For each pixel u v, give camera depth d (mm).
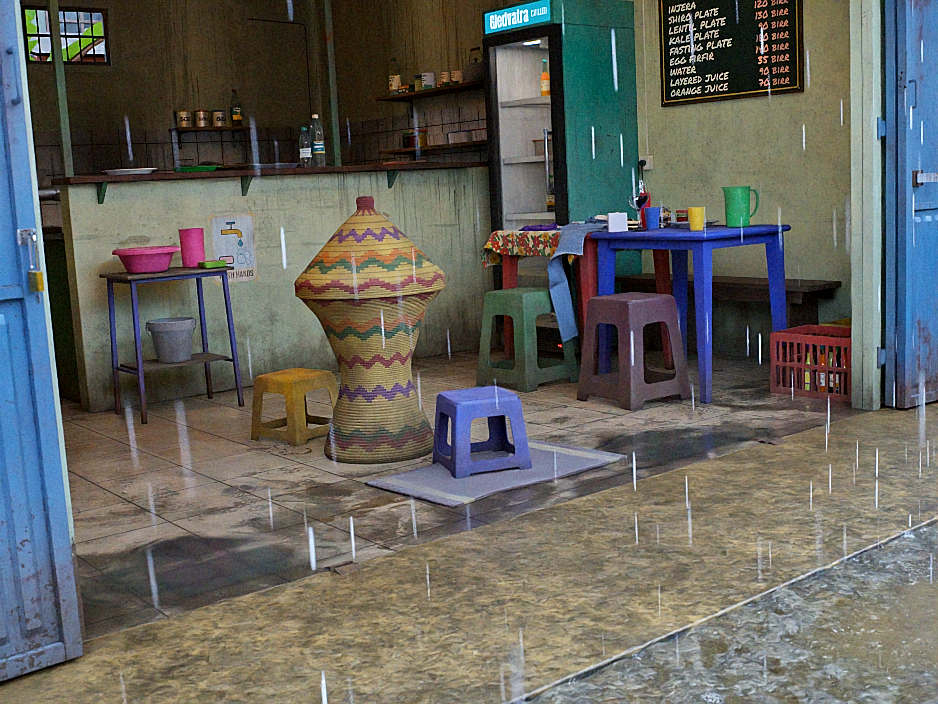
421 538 3133
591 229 5284
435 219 6424
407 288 3891
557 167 5965
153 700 2189
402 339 4029
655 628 2421
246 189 5633
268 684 2239
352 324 3956
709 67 5832
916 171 4291
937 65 4328
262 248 5751
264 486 3778
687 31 5913
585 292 5264
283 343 5876
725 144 5840
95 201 5187
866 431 4113
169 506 3587
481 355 5448
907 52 4190
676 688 2159
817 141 5403
